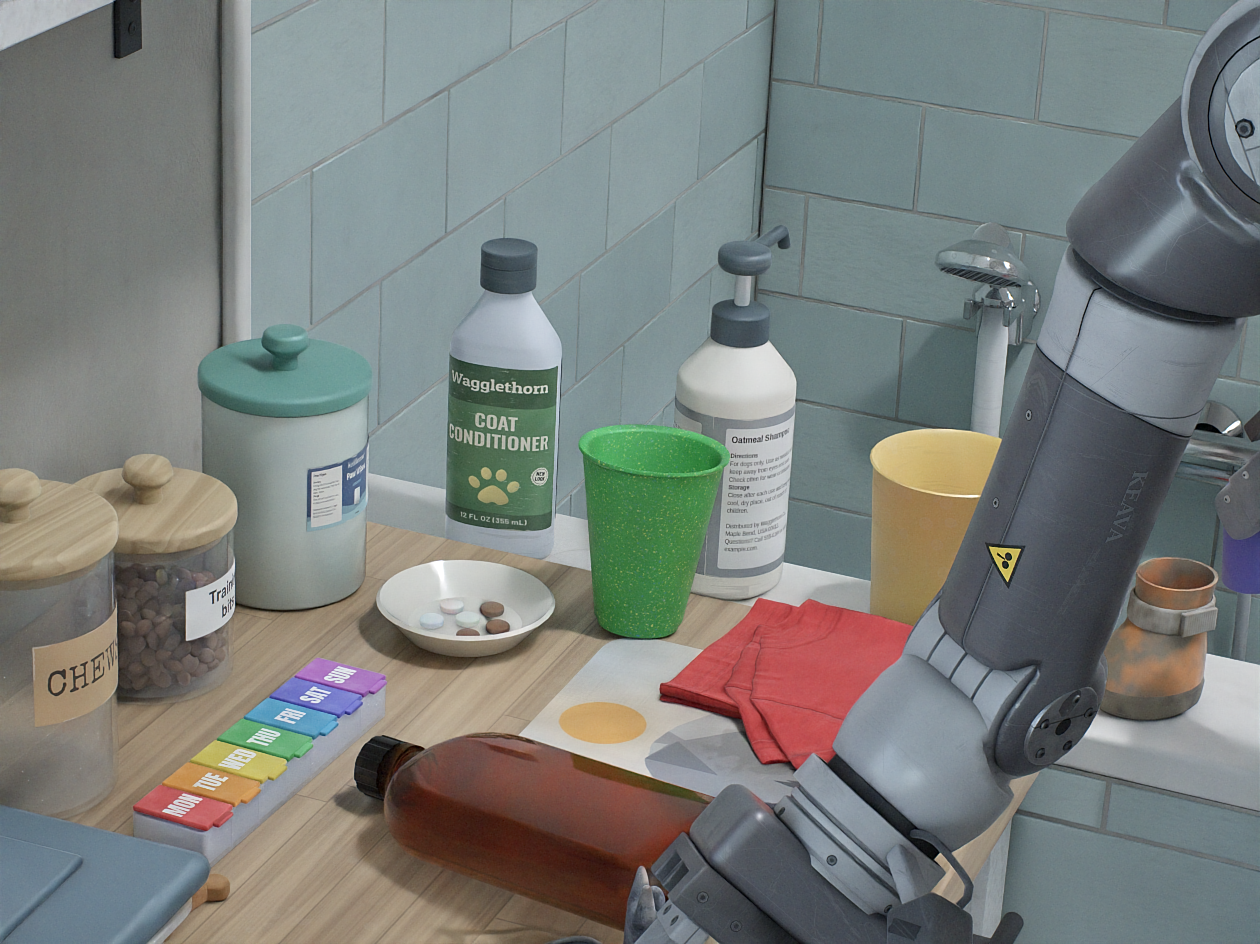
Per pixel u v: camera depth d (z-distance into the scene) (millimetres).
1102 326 1112
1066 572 1158
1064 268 1128
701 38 2561
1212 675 1833
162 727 1632
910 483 1853
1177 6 2585
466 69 2128
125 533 1611
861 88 2718
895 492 1781
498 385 1879
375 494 2012
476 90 2151
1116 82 2628
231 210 1849
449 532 1933
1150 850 1771
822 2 2705
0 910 1106
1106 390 1121
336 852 1525
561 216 2346
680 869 1209
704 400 1841
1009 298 2651
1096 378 1121
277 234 1910
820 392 2840
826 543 2894
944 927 1131
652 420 2633
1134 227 1092
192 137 1806
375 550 1842
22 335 1673
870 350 2806
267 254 1903
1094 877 1791
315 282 1973
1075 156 2666
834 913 1197
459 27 2104
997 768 1205
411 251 2102
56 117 1662
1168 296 1093
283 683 1683
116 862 1147
